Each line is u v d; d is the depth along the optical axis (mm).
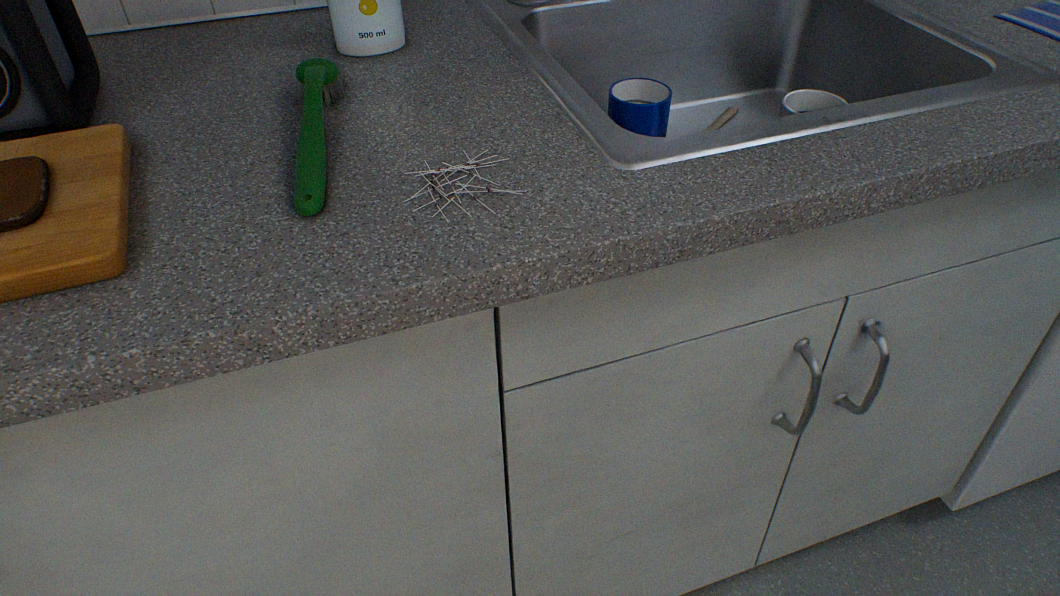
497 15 944
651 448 855
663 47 1061
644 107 920
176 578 699
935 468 1193
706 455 909
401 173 654
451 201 619
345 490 708
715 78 1122
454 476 755
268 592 764
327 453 668
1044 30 903
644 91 987
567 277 583
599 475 851
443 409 687
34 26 626
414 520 777
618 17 1011
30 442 548
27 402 480
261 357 525
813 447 997
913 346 925
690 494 956
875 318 854
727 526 1053
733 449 924
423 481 742
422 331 618
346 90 783
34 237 544
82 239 542
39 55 635
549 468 807
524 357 682
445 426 703
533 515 854
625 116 934
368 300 527
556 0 986
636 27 1029
